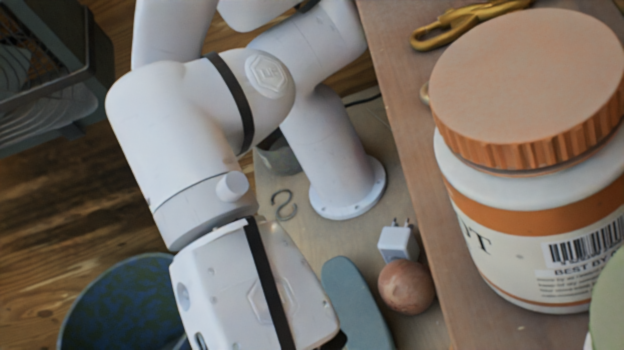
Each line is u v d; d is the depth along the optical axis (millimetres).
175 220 554
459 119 326
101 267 1611
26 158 1384
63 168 1409
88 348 1530
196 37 736
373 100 1331
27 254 1558
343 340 592
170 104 568
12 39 1139
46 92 1065
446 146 355
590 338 275
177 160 557
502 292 395
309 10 1009
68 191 1450
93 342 1546
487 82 334
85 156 1395
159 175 560
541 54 333
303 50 990
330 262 1066
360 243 1134
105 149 1389
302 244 1174
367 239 1135
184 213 550
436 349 977
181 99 573
